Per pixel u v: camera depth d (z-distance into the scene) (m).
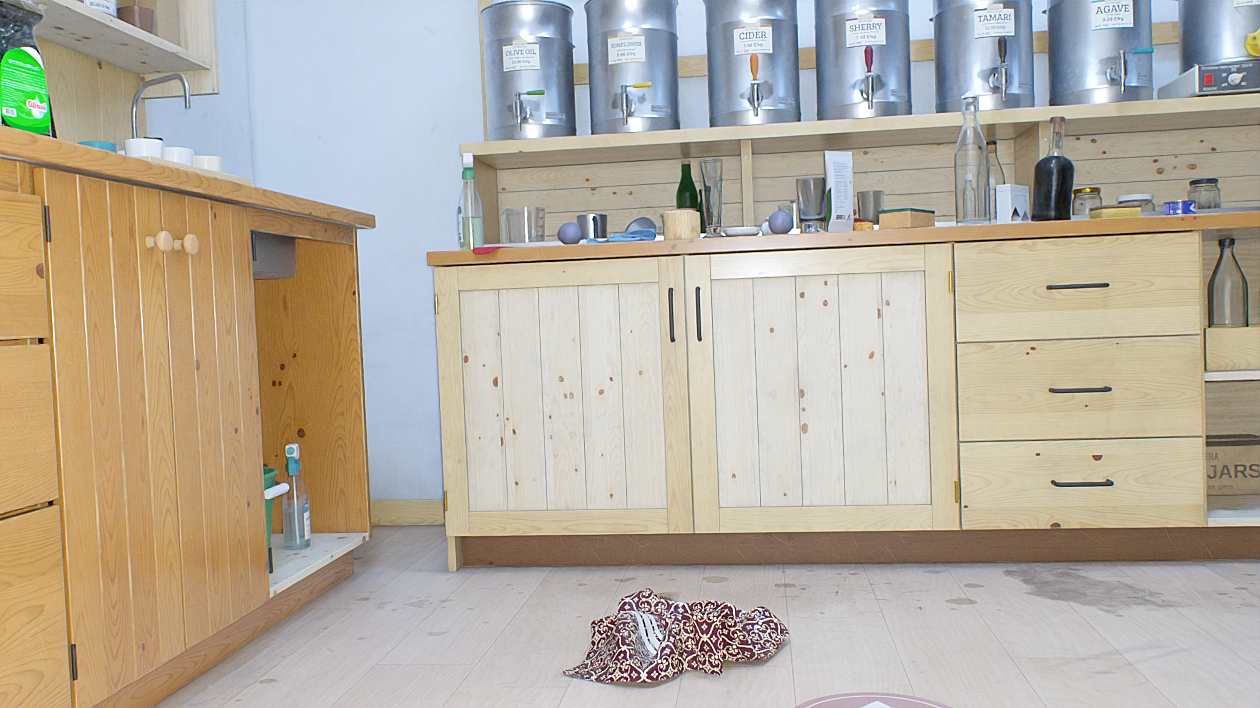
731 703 1.685
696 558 2.608
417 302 3.229
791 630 2.051
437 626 2.173
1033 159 2.761
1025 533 2.504
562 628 2.124
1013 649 1.889
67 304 1.485
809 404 2.493
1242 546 2.443
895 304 2.457
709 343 2.510
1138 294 2.381
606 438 2.559
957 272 2.430
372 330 3.252
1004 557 2.513
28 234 1.409
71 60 2.392
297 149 3.258
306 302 2.625
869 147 3.014
